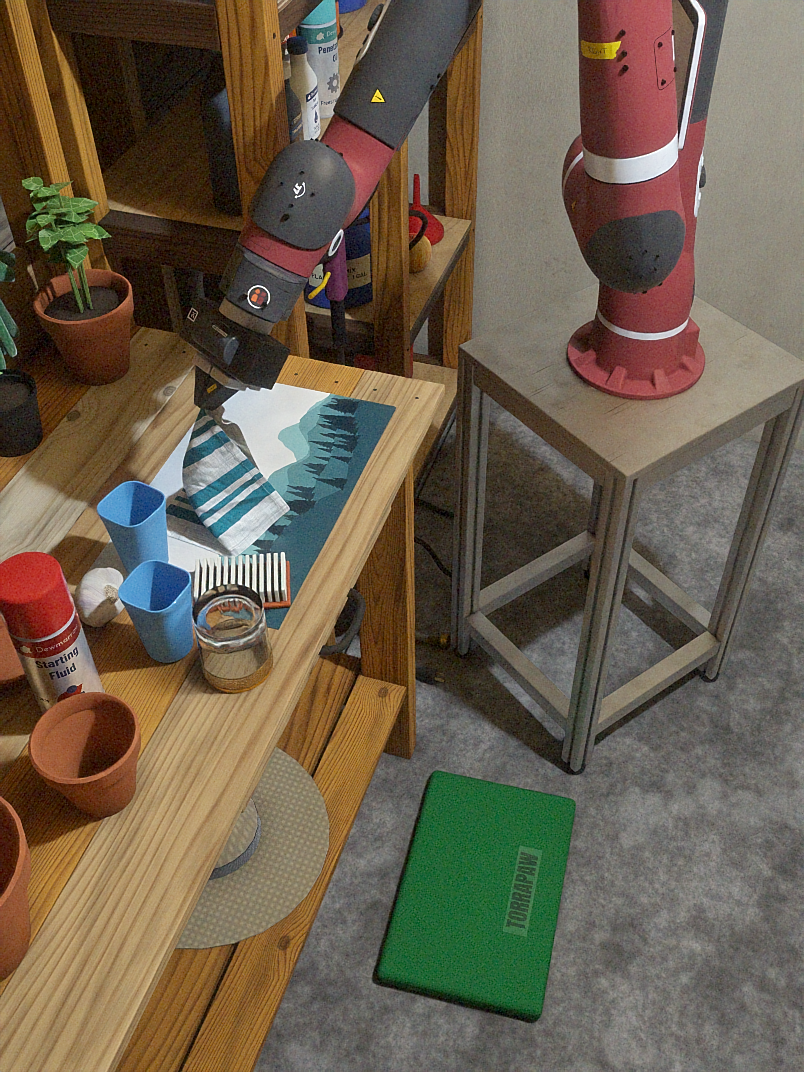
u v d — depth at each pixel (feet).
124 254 5.258
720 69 7.081
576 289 8.526
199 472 4.119
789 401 5.542
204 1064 4.910
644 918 6.141
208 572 4.131
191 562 4.210
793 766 6.816
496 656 6.946
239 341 3.777
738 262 7.950
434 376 9.082
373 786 6.752
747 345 5.673
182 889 3.278
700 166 4.813
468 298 8.631
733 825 6.537
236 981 5.169
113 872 3.319
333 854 5.619
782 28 6.801
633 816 6.587
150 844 3.383
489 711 7.132
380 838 6.505
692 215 4.951
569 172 4.659
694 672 7.332
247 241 3.706
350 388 4.955
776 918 6.132
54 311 4.822
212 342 3.782
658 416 5.281
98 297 4.884
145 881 3.298
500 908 6.071
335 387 4.961
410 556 5.643
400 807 6.648
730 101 7.198
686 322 5.326
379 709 6.244
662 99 3.866
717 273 8.061
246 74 4.411
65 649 3.420
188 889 3.278
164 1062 4.918
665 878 6.307
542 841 6.353
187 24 4.344
